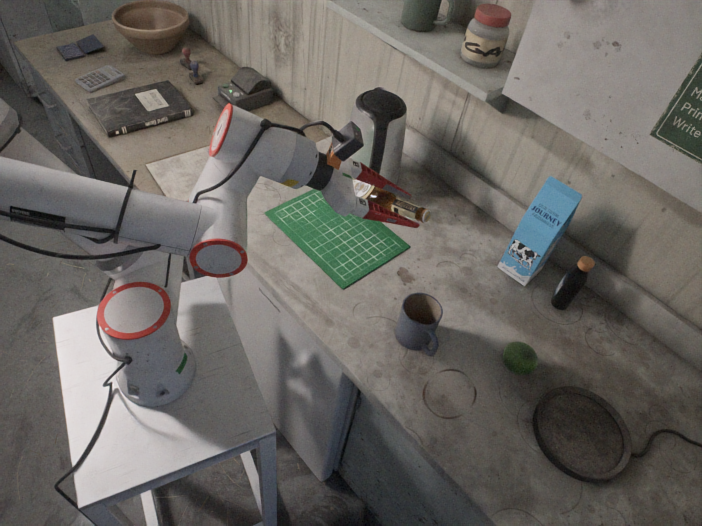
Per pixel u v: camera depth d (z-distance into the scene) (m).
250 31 1.815
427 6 1.053
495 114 1.195
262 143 0.698
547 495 0.866
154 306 0.834
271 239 1.189
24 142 0.713
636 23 0.682
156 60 1.948
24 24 2.569
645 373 1.055
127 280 0.869
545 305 1.148
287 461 1.739
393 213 0.821
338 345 1.019
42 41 1.956
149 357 0.844
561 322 1.121
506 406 0.970
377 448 1.284
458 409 0.955
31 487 1.592
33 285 2.095
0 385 1.798
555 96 0.820
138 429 0.908
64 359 0.980
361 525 1.630
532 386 1.005
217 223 0.687
